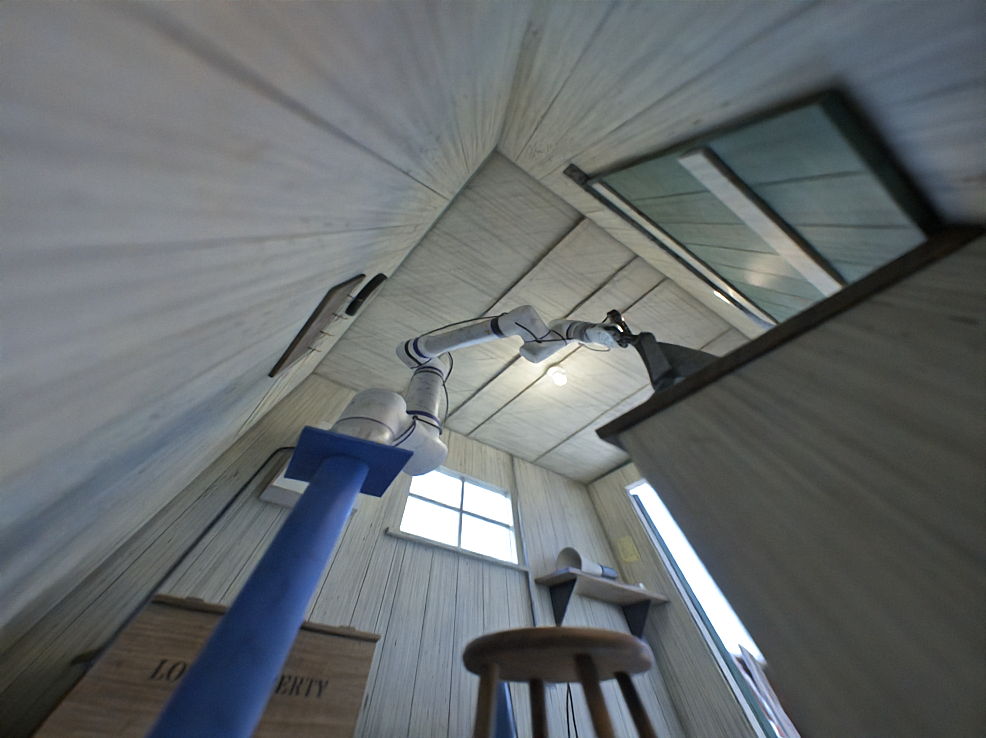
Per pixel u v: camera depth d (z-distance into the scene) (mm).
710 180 563
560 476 2701
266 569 482
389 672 1078
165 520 1090
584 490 2723
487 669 518
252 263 352
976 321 326
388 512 1565
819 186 436
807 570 299
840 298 434
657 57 430
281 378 1162
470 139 827
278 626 426
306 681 726
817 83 335
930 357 334
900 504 284
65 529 480
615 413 2383
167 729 331
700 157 518
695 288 1666
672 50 406
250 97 196
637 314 1962
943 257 386
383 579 1305
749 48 344
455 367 2120
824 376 396
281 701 683
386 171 488
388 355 2054
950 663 221
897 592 256
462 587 1455
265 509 1284
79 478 391
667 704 1523
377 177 475
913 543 265
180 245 243
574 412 2364
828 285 660
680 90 460
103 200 168
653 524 2285
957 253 377
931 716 214
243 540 1161
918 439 302
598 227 1688
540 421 2400
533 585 1668
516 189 1581
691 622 1687
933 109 294
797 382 414
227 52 165
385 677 1062
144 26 130
